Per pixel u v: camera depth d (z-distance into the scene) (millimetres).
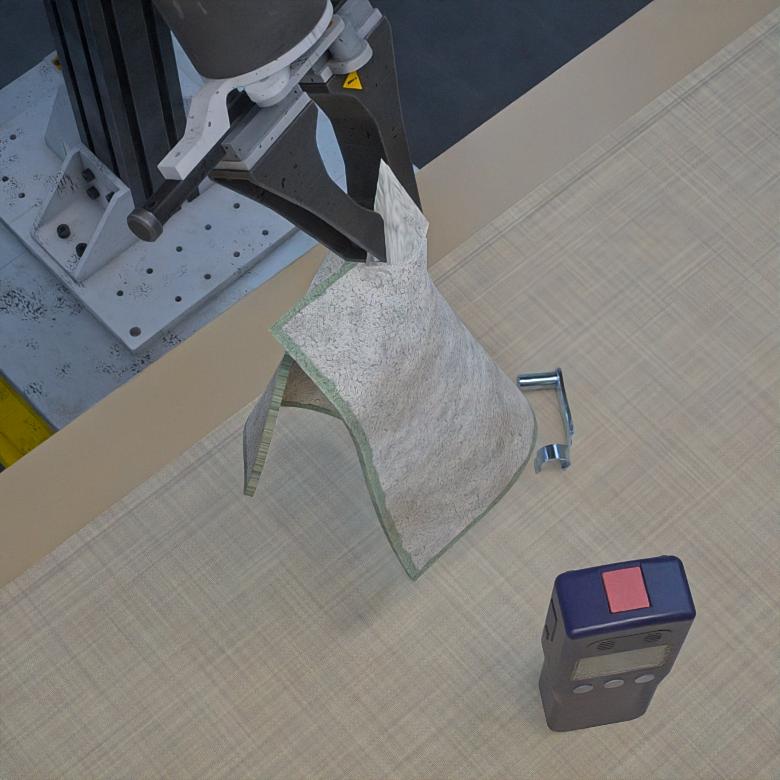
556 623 807
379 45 655
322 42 617
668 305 1052
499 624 954
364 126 664
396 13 2063
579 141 1112
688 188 1093
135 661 944
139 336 1298
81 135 1288
